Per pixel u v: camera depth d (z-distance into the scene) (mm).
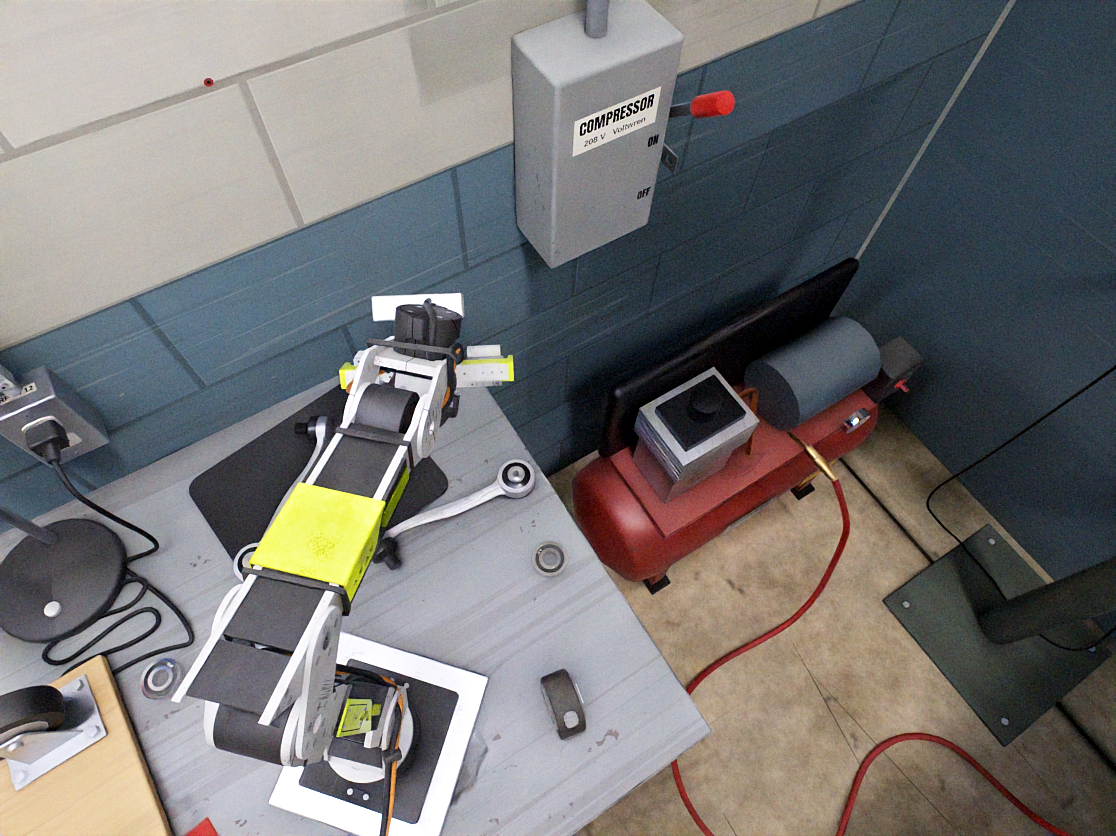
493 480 1003
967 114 1485
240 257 815
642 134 873
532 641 897
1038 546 1854
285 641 445
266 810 802
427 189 891
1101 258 1384
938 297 1764
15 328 730
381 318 706
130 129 639
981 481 1922
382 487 540
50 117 596
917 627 1785
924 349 1882
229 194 744
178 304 819
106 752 808
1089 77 1260
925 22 1218
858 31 1131
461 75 786
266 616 457
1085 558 1743
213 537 955
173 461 1008
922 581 1842
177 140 670
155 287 785
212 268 806
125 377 861
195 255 780
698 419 1293
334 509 519
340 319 992
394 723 705
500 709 858
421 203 904
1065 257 1444
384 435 583
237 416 1034
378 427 596
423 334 633
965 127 1501
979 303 1670
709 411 1269
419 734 806
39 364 780
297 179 775
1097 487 1623
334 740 735
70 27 555
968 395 1824
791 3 992
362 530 508
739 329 1364
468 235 1001
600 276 1285
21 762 779
